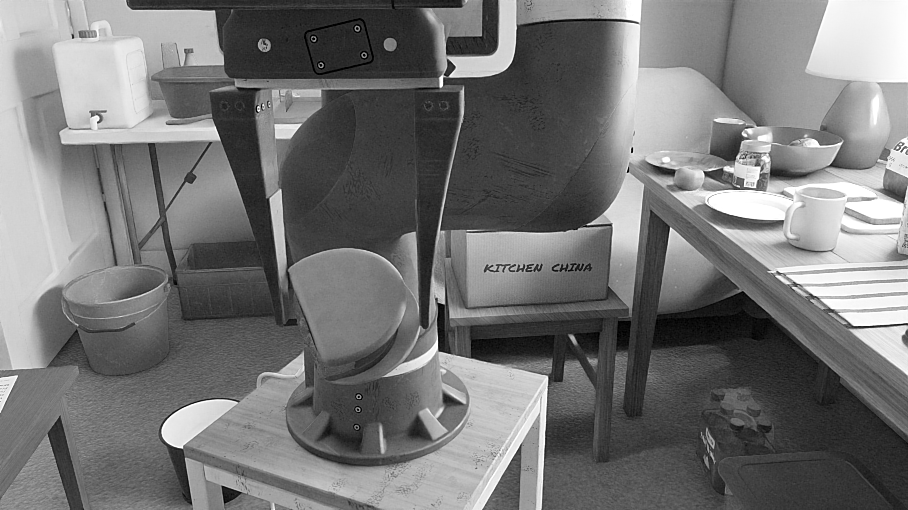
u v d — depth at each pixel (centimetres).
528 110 58.9
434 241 34.8
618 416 209.2
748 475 147.9
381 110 58.6
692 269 228.6
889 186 155.1
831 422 206.6
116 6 264.8
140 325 226.9
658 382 226.3
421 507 68.2
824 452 154.9
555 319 171.3
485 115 58.7
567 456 192.2
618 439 199.1
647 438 199.5
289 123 233.1
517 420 81.1
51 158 245.8
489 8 65.4
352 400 75.3
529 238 167.7
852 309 103.2
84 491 155.9
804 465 150.9
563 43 58.6
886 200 145.0
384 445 75.1
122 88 220.2
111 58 216.7
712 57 294.5
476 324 169.2
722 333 256.3
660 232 187.1
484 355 242.0
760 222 138.9
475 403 84.3
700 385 224.7
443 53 32.2
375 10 30.6
